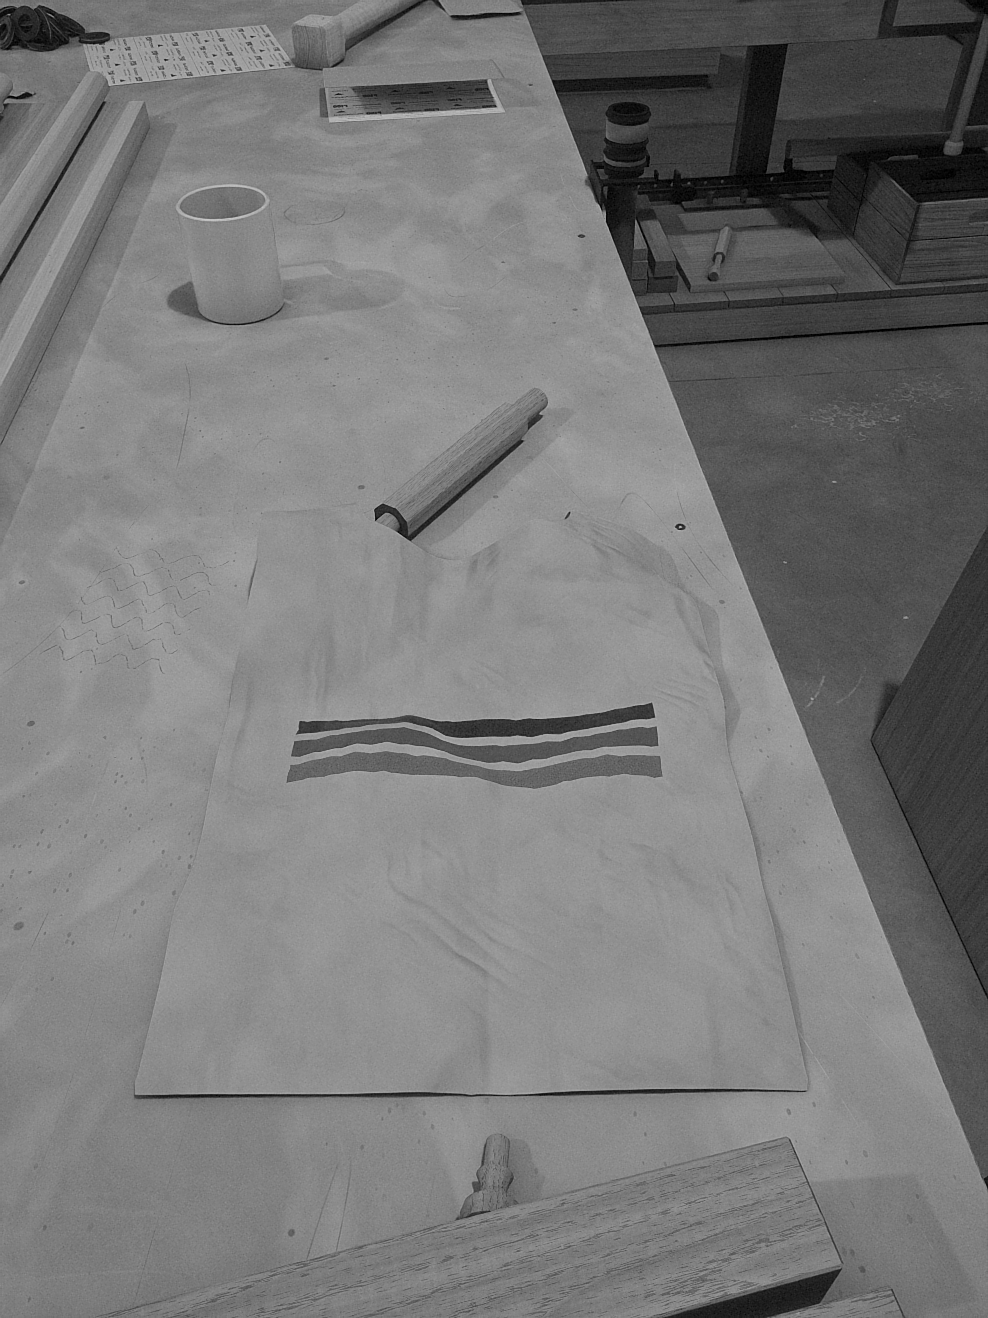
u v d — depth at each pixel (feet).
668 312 8.802
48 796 1.957
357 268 3.542
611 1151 1.497
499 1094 1.551
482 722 2.059
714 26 7.325
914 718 5.414
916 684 5.404
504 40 5.407
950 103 10.329
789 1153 1.336
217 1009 1.630
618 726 2.016
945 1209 1.443
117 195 3.977
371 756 1.940
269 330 3.237
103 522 2.551
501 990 1.657
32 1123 1.533
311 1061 1.582
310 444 2.788
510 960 1.698
